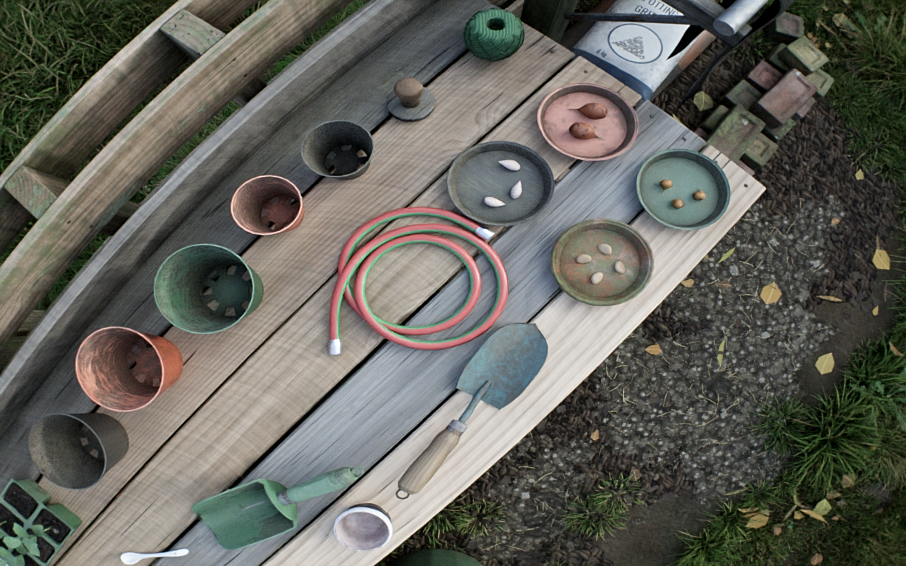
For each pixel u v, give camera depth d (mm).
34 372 797
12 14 1655
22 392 805
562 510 1632
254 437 851
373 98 870
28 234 683
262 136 838
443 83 869
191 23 699
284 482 846
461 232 847
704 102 1678
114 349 820
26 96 1596
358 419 850
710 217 853
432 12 875
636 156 866
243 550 841
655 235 865
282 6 703
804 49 1564
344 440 849
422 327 844
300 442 848
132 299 861
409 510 845
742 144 1545
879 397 1618
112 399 768
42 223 684
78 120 727
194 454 850
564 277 853
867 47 1667
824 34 1675
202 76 707
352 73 872
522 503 1633
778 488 1631
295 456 848
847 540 1602
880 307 1656
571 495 1634
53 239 720
